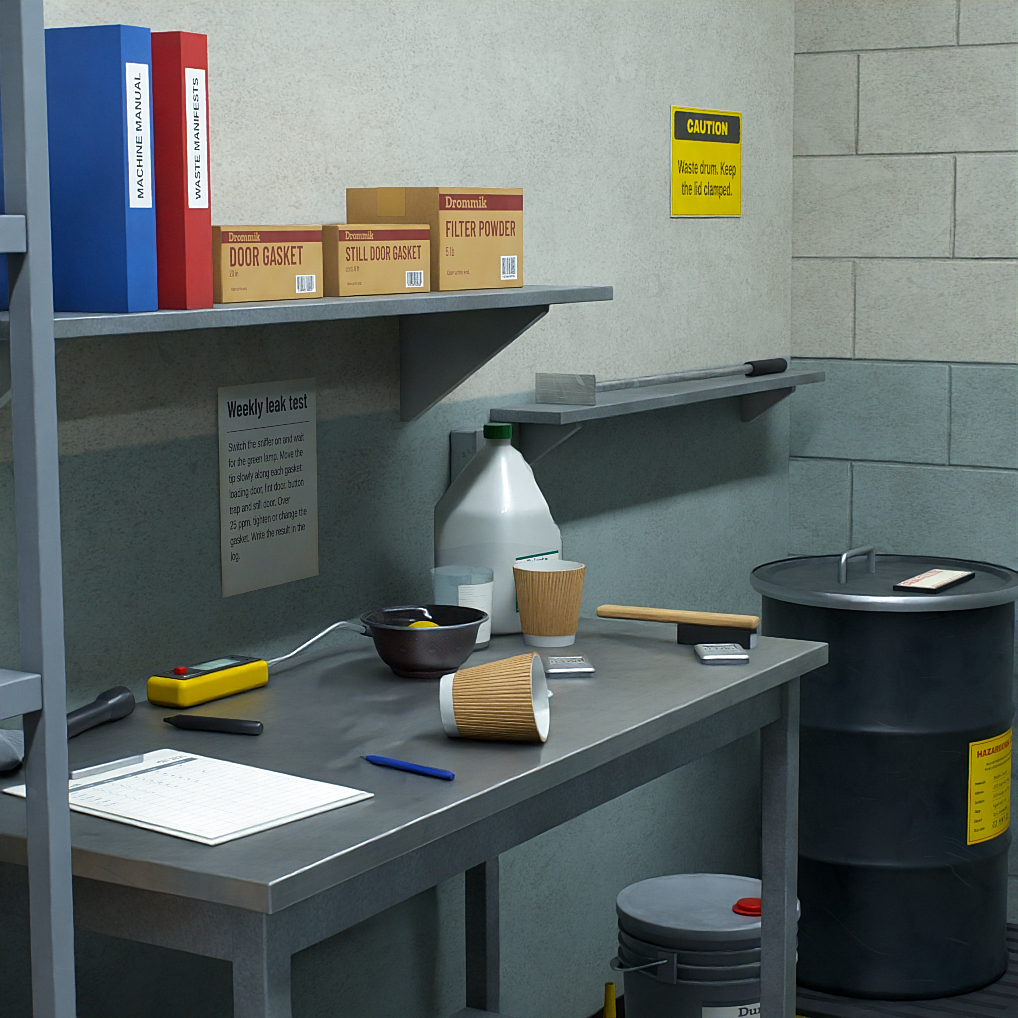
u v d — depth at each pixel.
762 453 4.327
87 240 2.265
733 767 4.304
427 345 3.163
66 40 2.248
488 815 2.282
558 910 3.719
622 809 3.901
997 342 4.188
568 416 3.373
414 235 2.831
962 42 4.156
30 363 1.868
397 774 2.341
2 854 2.127
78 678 2.635
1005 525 4.222
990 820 3.861
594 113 3.648
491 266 3.003
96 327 2.182
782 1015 3.089
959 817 3.814
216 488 2.841
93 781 2.293
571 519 3.670
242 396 2.873
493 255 3.005
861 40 4.260
